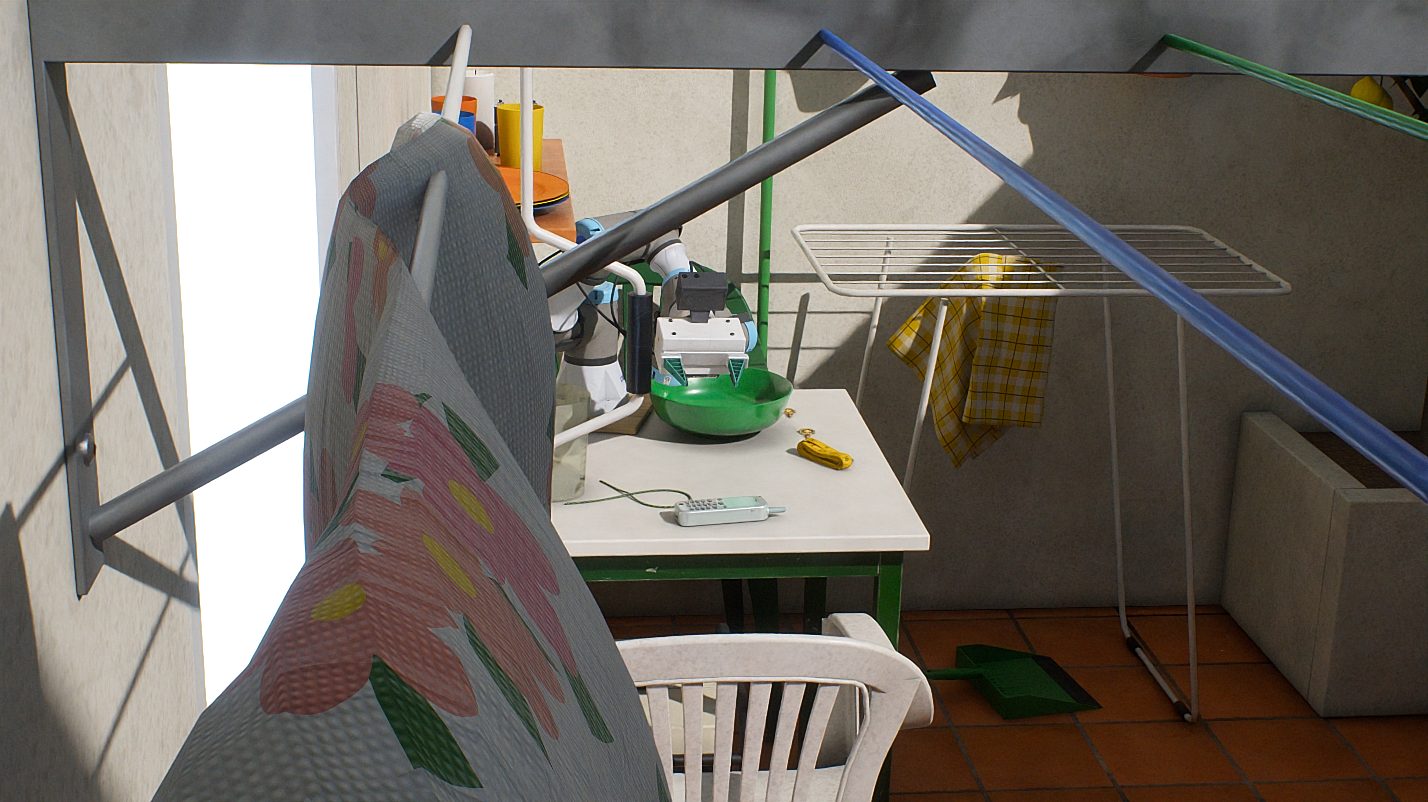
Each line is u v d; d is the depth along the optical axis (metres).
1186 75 3.711
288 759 0.143
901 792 3.412
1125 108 3.890
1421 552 3.640
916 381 4.023
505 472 0.231
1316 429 4.154
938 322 3.322
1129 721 3.702
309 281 1.719
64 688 0.650
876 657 2.114
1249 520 4.080
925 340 3.644
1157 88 3.884
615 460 2.928
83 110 0.686
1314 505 3.748
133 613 0.768
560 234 2.474
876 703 2.156
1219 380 4.095
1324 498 3.702
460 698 0.151
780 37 0.635
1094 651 4.005
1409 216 4.026
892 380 4.017
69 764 0.656
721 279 2.594
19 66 0.597
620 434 3.050
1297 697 3.817
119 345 0.745
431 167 0.374
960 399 3.588
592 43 0.629
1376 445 0.228
